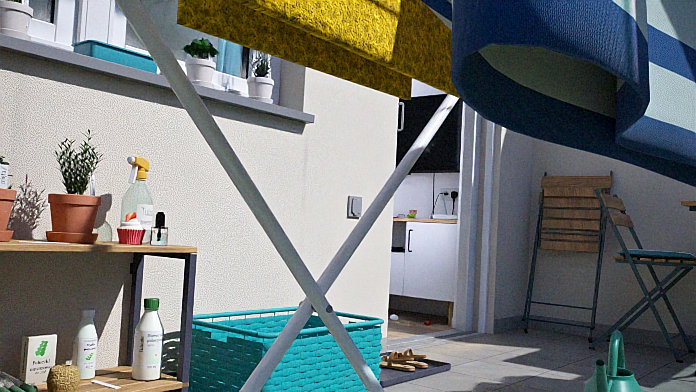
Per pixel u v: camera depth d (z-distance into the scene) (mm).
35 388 1397
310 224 2420
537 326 3902
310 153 2416
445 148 4258
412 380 2357
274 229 612
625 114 169
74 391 1474
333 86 2515
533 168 4000
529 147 3969
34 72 1615
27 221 1606
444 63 619
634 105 157
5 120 1563
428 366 2609
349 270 2605
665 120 223
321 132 2463
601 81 198
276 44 529
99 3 1886
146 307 1669
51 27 1800
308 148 2407
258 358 1688
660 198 3543
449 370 2569
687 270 3367
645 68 131
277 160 2282
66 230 1500
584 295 3755
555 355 3040
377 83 643
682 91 232
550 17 97
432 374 2465
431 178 4443
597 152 198
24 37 1586
